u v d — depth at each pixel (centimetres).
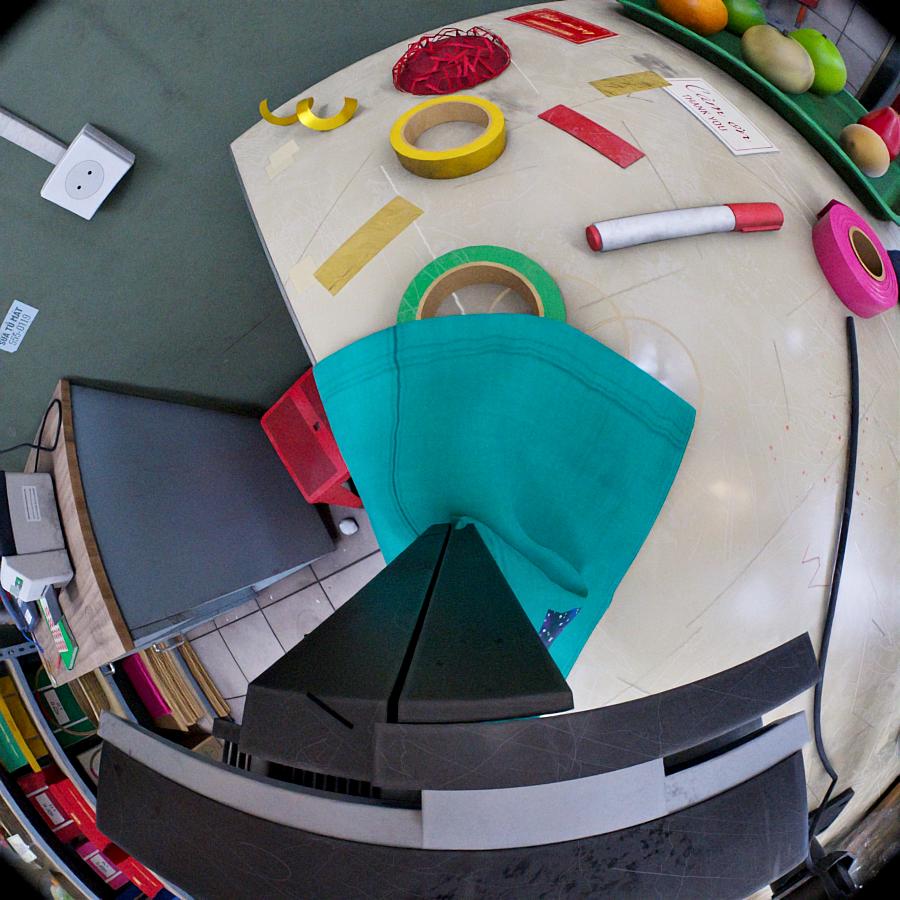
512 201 17.2
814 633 12.2
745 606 13.7
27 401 34.7
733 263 14.5
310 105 19.9
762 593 13.5
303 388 79.9
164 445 59.8
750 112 13.5
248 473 82.4
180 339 54.6
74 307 31.7
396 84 18.9
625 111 15.9
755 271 14.2
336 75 21.1
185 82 17.5
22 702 39.6
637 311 15.7
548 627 12.7
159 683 94.6
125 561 40.1
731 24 10.6
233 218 40.3
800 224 13.2
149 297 41.9
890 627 9.8
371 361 16.7
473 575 7.4
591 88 16.4
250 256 49.0
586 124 16.3
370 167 19.2
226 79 20.3
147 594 41.0
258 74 22.0
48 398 38.9
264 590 111.8
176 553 51.0
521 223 17.1
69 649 34.7
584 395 14.8
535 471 15.7
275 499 87.4
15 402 32.2
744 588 13.8
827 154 11.0
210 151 28.3
